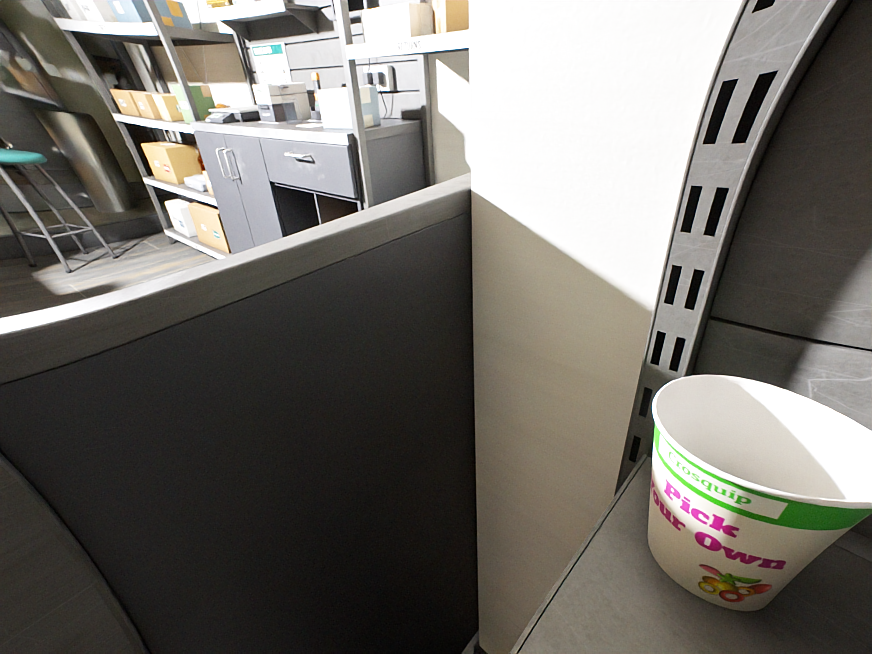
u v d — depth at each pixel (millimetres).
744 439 285
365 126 1694
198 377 316
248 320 330
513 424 573
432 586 696
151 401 298
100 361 270
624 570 291
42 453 268
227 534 378
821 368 285
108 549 312
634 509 328
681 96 312
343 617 543
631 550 302
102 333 266
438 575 699
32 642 291
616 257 388
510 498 644
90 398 273
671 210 344
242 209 2371
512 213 442
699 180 268
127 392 286
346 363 415
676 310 308
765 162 261
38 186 3175
